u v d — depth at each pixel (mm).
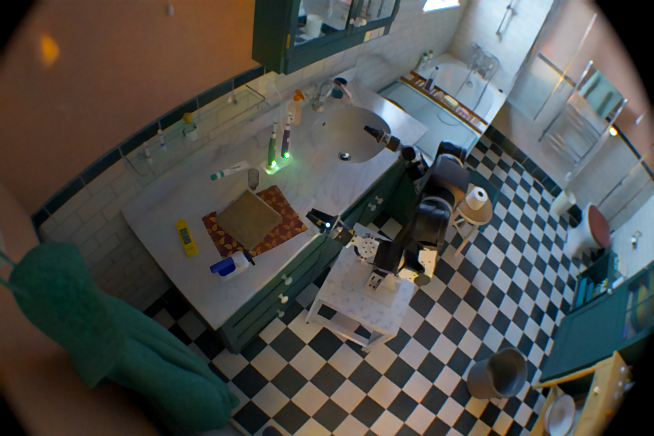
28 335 294
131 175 964
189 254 1041
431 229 837
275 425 1523
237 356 1698
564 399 1432
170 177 1112
